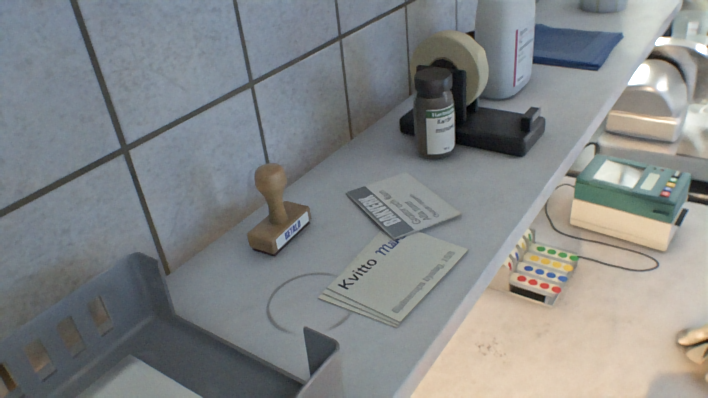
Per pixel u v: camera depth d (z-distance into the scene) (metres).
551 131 0.680
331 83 0.679
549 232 1.300
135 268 0.446
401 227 0.537
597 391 0.933
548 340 1.034
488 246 0.508
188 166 0.529
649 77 1.381
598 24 0.998
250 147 0.591
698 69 1.391
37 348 0.447
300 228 0.551
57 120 0.419
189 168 0.531
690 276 1.135
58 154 0.425
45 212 0.427
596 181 1.225
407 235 0.529
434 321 0.437
